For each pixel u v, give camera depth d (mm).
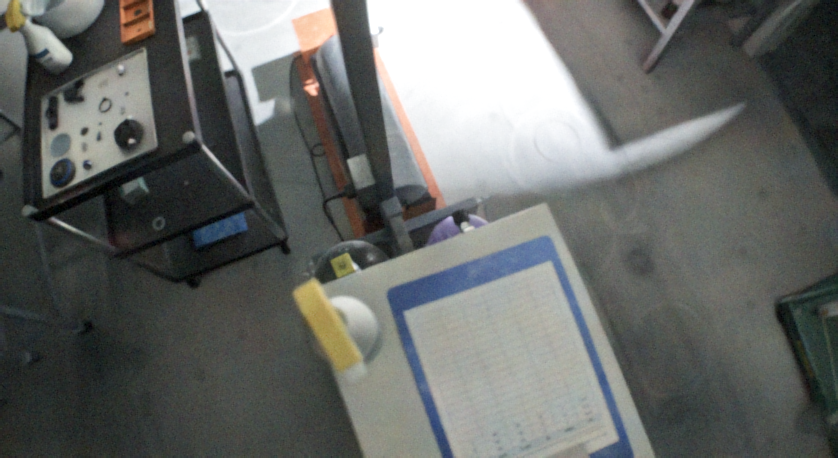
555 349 581
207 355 1613
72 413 1537
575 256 1703
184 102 948
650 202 1761
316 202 1780
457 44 1988
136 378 1584
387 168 955
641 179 1790
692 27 1744
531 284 606
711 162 1811
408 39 1999
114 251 1178
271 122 1888
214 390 1575
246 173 1271
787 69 1967
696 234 1719
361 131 816
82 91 966
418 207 1617
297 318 1652
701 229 1724
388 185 1038
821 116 1886
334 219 1759
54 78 988
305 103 1911
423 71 1947
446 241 629
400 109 1829
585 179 1793
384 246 1726
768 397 1516
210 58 1400
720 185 1780
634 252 1703
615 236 1723
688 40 2005
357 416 564
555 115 1878
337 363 380
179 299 1675
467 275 612
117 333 1635
